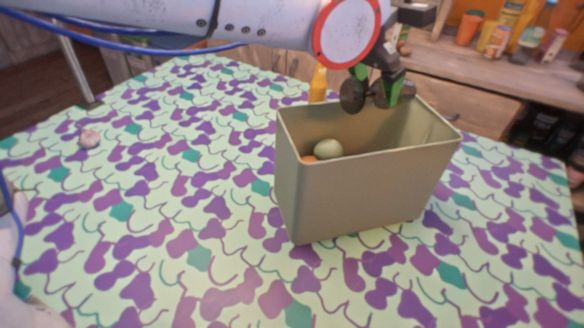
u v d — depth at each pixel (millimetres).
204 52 373
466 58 1180
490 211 763
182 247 647
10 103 2365
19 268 444
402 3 480
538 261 664
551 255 677
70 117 963
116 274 596
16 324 409
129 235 662
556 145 1369
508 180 849
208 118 996
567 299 604
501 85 1033
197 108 1035
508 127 1129
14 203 444
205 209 723
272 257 640
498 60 1182
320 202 581
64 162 815
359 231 696
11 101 2385
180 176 798
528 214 762
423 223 725
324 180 540
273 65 1399
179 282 591
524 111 1352
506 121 1092
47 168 796
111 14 225
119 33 283
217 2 240
